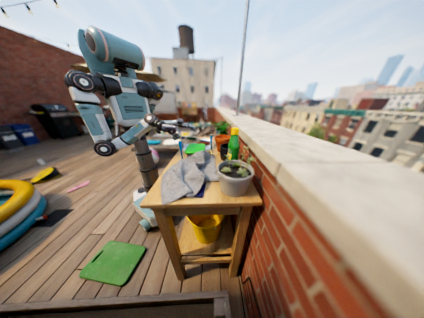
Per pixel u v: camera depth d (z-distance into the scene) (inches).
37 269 34.36
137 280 32.67
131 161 98.30
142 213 44.36
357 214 6.75
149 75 172.27
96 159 100.55
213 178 22.19
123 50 23.06
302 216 10.97
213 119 295.23
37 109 132.79
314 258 9.69
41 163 89.00
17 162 92.74
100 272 33.25
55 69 159.34
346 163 12.81
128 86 26.96
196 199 17.99
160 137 130.09
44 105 133.35
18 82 128.85
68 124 153.46
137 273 34.01
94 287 31.27
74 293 30.23
